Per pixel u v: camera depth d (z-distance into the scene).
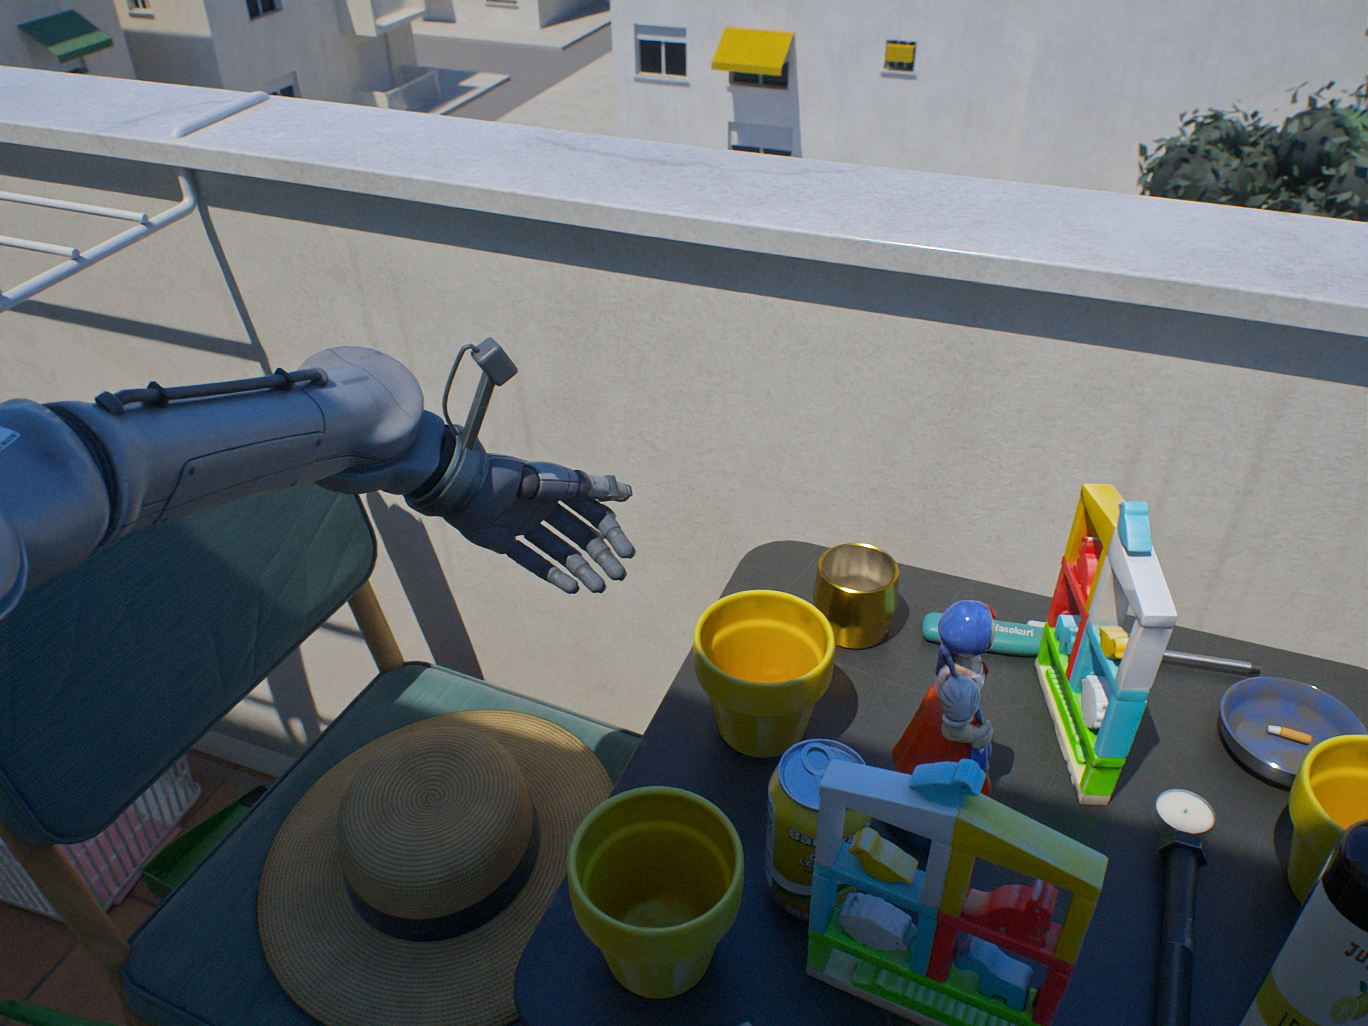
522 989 0.686
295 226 1.080
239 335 1.197
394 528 1.286
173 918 1.017
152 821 1.606
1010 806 0.792
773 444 1.016
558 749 1.140
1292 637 0.933
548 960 0.701
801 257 0.877
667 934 0.608
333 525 1.113
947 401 0.925
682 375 1.009
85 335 1.293
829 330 0.927
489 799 0.990
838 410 0.969
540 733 1.160
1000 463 0.940
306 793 1.124
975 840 0.549
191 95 1.174
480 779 1.007
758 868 0.753
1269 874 0.746
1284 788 0.803
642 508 1.123
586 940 0.711
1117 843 0.767
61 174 1.158
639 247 0.950
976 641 0.646
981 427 0.927
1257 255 0.812
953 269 0.837
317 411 0.627
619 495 0.848
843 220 0.878
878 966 0.649
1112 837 0.771
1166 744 0.837
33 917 1.543
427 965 0.960
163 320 1.228
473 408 0.718
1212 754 0.829
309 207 1.060
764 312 0.940
